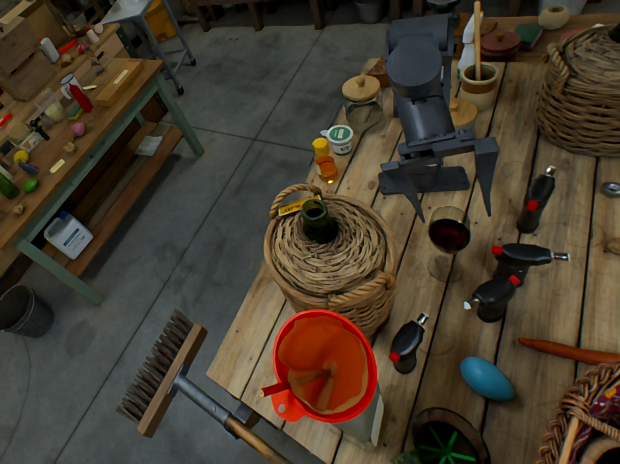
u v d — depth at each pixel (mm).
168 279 2118
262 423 1504
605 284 727
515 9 2241
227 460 1471
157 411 915
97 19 5095
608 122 792
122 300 2149
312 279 683
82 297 2278
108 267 2350
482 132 1034
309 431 761
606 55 763
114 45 2684
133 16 2816
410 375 755
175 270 2139
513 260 712
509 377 696
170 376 949
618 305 701
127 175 2520
